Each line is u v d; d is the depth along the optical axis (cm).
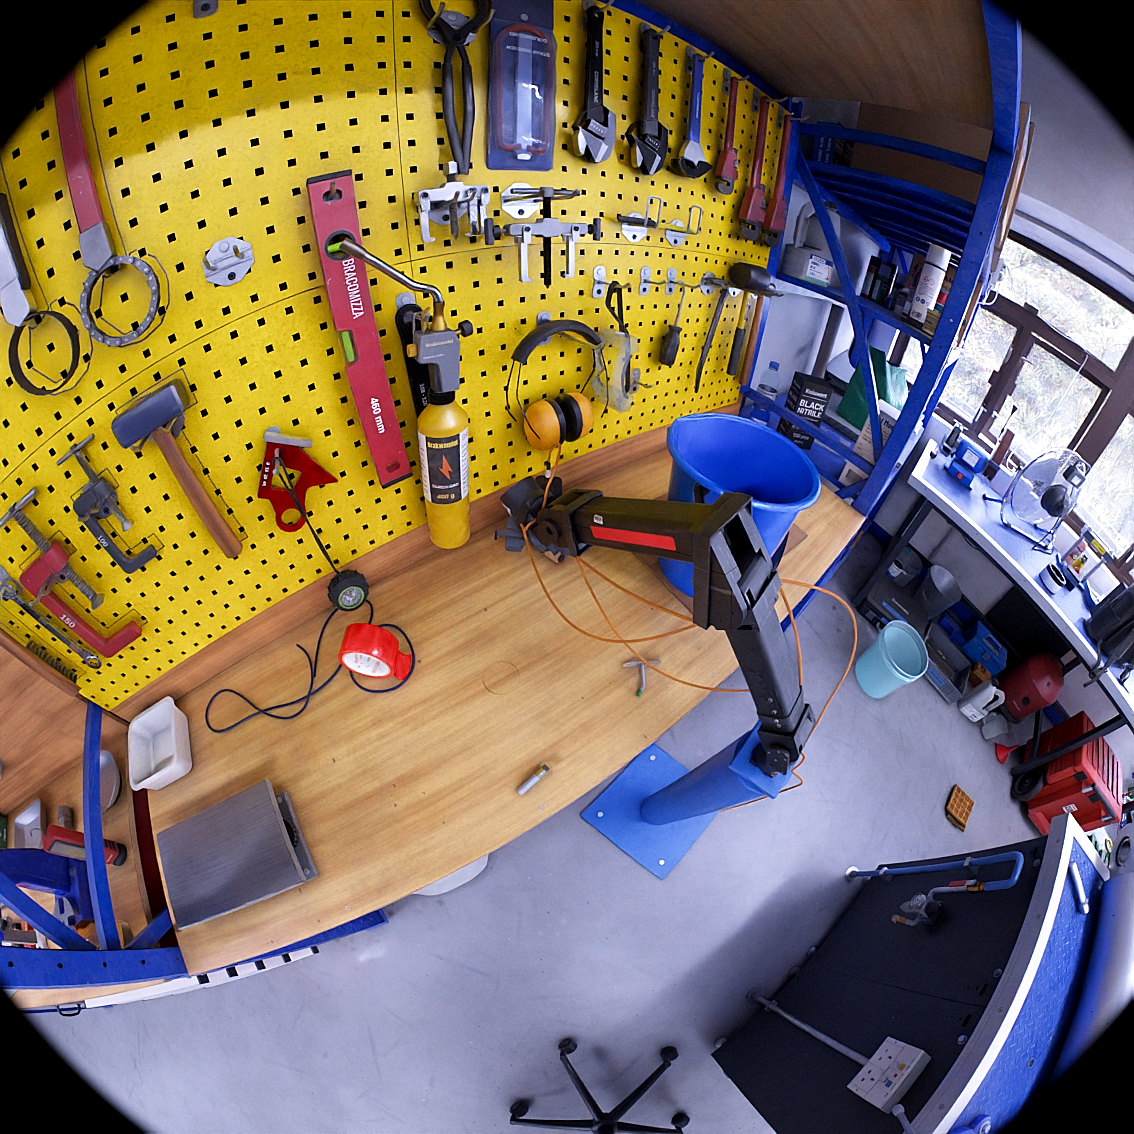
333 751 50.3
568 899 98.9
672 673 62.1
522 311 52.4
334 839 41.0
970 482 116.3
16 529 14.8
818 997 49.9
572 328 53.4
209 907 24.4
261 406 37.0
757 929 85.7
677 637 66.5
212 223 18.0
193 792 39.5
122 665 36.3
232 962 22.5
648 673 62.1
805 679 153.0
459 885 94.9
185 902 23.3
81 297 10.8
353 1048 47.9
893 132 30.6
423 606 69.7
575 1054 57.4
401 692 58.4
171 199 12.8
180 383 26.1
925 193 34.2
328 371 40.7
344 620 66.7
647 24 18.3
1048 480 82.4
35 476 15.5
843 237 93.9
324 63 11.2
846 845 101.4
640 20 17.6
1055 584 74.7
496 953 83.8
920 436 150.4
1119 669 48.4
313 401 42.0
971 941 28.1
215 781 42.2
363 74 14.5
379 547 68.0
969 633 154.4
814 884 93.6
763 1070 34.3
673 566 70.5
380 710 56.0
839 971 54.4
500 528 83.0
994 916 28.0
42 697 23.6
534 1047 59.0
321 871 37.2
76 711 30.7
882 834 100.8
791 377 141.5
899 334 144.4
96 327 14.2
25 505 15.3
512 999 72.0
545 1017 67.7
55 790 25.7
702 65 25.1
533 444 66.6
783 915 87.6
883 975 40.9
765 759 49.6
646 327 68.7
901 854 92.6
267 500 45.6
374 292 37.3
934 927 41.6
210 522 37.2
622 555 78.6
